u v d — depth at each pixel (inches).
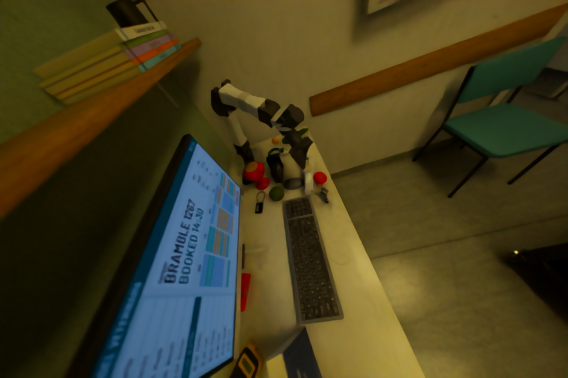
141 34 12.74
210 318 12.84
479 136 37.19
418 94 39.80
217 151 36.64
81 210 12.15
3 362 7.89
